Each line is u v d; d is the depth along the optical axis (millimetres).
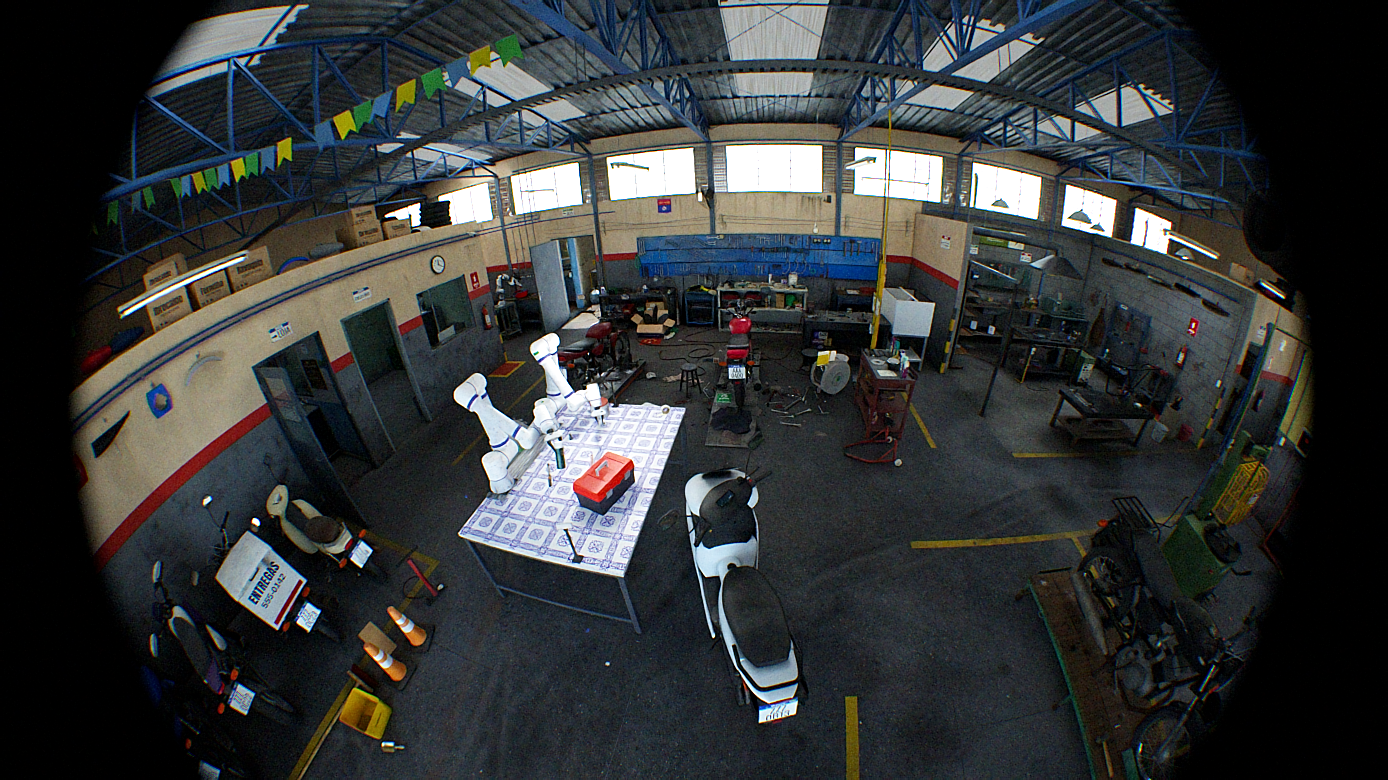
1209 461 2580
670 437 3289
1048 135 4167
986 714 1541
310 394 4138
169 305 1460
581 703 2002
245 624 1825
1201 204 3198
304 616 1685
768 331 7770
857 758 1546
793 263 7610
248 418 2420
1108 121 2846
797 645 1635
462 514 3603
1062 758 1026
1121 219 5089
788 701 1466
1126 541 1352
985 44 1355
